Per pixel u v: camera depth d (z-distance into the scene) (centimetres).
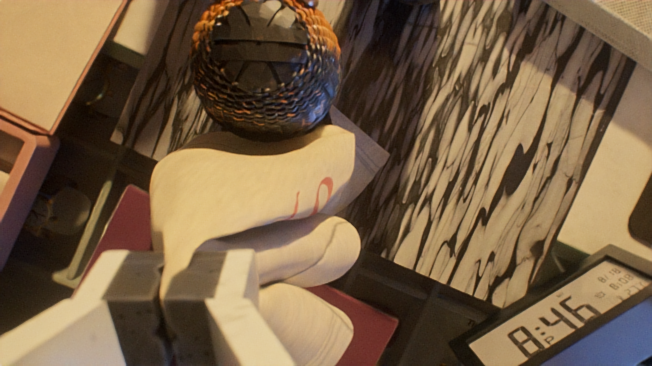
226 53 18.7
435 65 34.2
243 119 20.9
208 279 9.2
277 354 7.4
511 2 34.2
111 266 9.6
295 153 20.0
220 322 8.1
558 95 34.9
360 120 34.2
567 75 34.9
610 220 36.1
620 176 35.9
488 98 34.6
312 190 17.5
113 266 9.6
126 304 8.8
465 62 34.3
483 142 34.8
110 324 8.9
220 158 17.9
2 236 31.1
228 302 8.6
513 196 35.3
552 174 35.3
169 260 9.7
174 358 34.0
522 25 34.4
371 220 34.8
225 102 19.9
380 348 34.9
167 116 33.4
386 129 34.4
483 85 34.5
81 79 31.5
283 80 19.1
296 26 19.1
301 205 16.1
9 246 32.7
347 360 34.8
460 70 34.4
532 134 35.0
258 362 7.3
